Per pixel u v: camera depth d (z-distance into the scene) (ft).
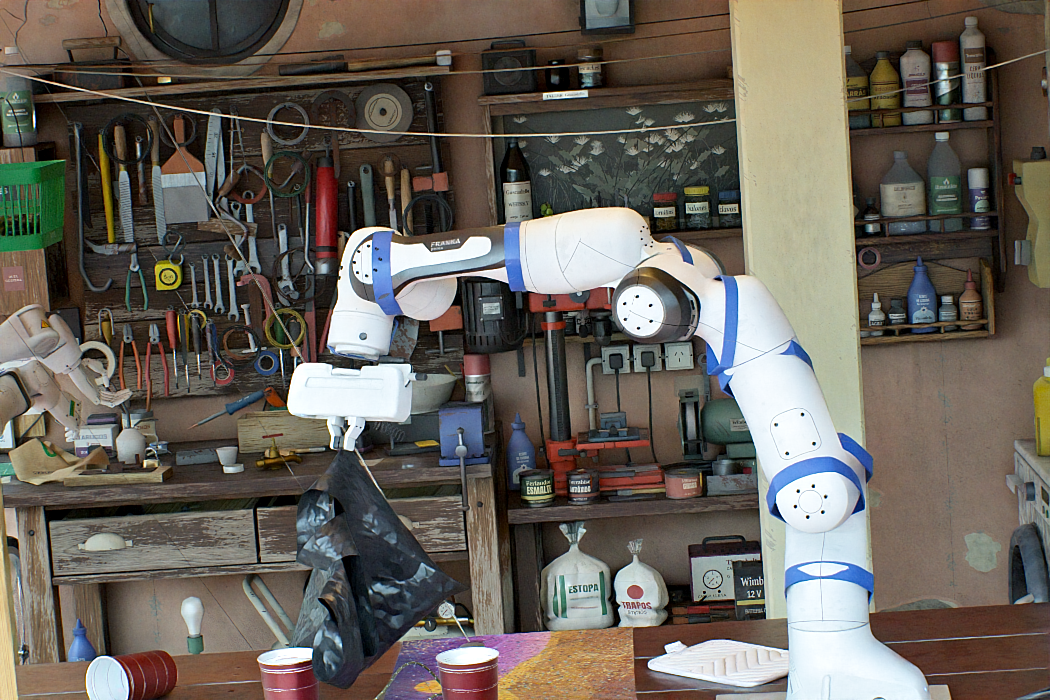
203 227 21.206
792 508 11.025
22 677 13.653
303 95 21.196
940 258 21.262
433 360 21.460
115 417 21.472
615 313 11.264
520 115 21.232
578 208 21.320
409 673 13.150
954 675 12.378
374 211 21.171
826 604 11.284
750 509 21.648
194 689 13.152
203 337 21.501
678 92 20.869
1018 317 21.349
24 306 20.841
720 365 11.232
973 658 12.668
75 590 21.678
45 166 15.992
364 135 21.084
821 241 15.054
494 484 19.853
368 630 11.918
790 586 11.385
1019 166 18.952
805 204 15.028
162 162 21.423
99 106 21.268
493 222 21.065
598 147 21.246
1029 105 21.109
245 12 21.387
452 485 21.419
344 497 12.037
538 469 20.365
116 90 20.912
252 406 21.677
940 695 11.839
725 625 13.679
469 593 21.831
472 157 21.327
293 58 21.268
